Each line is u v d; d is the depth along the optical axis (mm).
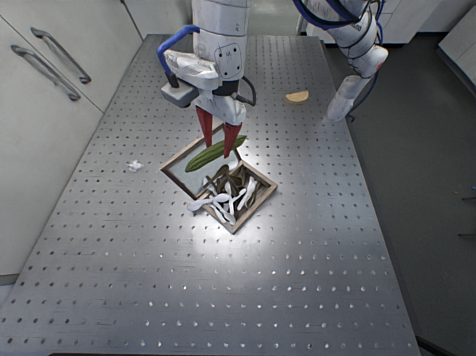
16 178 644
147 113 893
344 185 714
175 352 480
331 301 535
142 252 595
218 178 613
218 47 206
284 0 3546
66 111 826
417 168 1763
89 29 953
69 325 505
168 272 569
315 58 1121
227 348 484
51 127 762
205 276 564
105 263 579
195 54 225
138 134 830
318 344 489
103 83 1043
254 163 760
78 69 848
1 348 481
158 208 666
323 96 957
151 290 546
